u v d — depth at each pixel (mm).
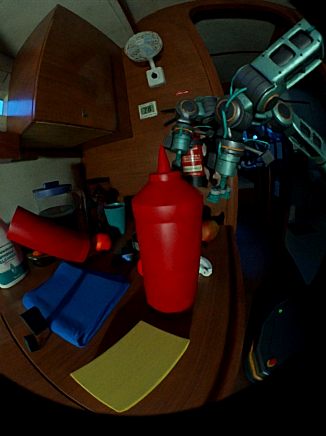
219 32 601
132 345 88
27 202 467
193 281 139
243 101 188
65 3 222
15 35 271
